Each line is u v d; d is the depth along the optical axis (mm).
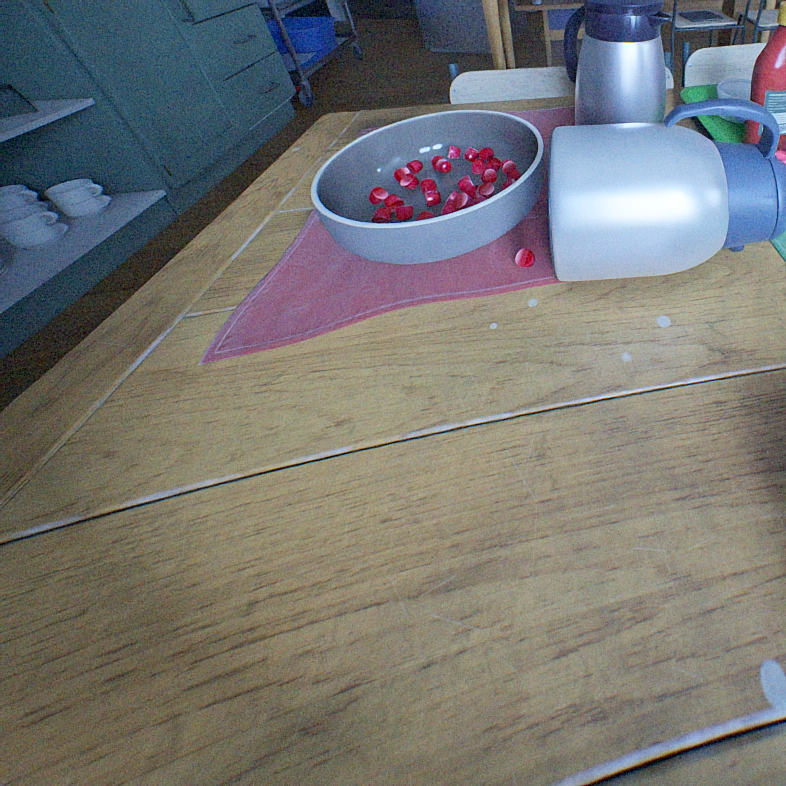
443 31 3340
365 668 219
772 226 375
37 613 246
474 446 294
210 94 1829
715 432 299
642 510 264
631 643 222
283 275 426
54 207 1535
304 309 392
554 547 250
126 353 364
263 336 369
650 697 210
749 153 386
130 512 276
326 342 363
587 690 211
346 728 207
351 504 270
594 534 255
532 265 432
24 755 213
